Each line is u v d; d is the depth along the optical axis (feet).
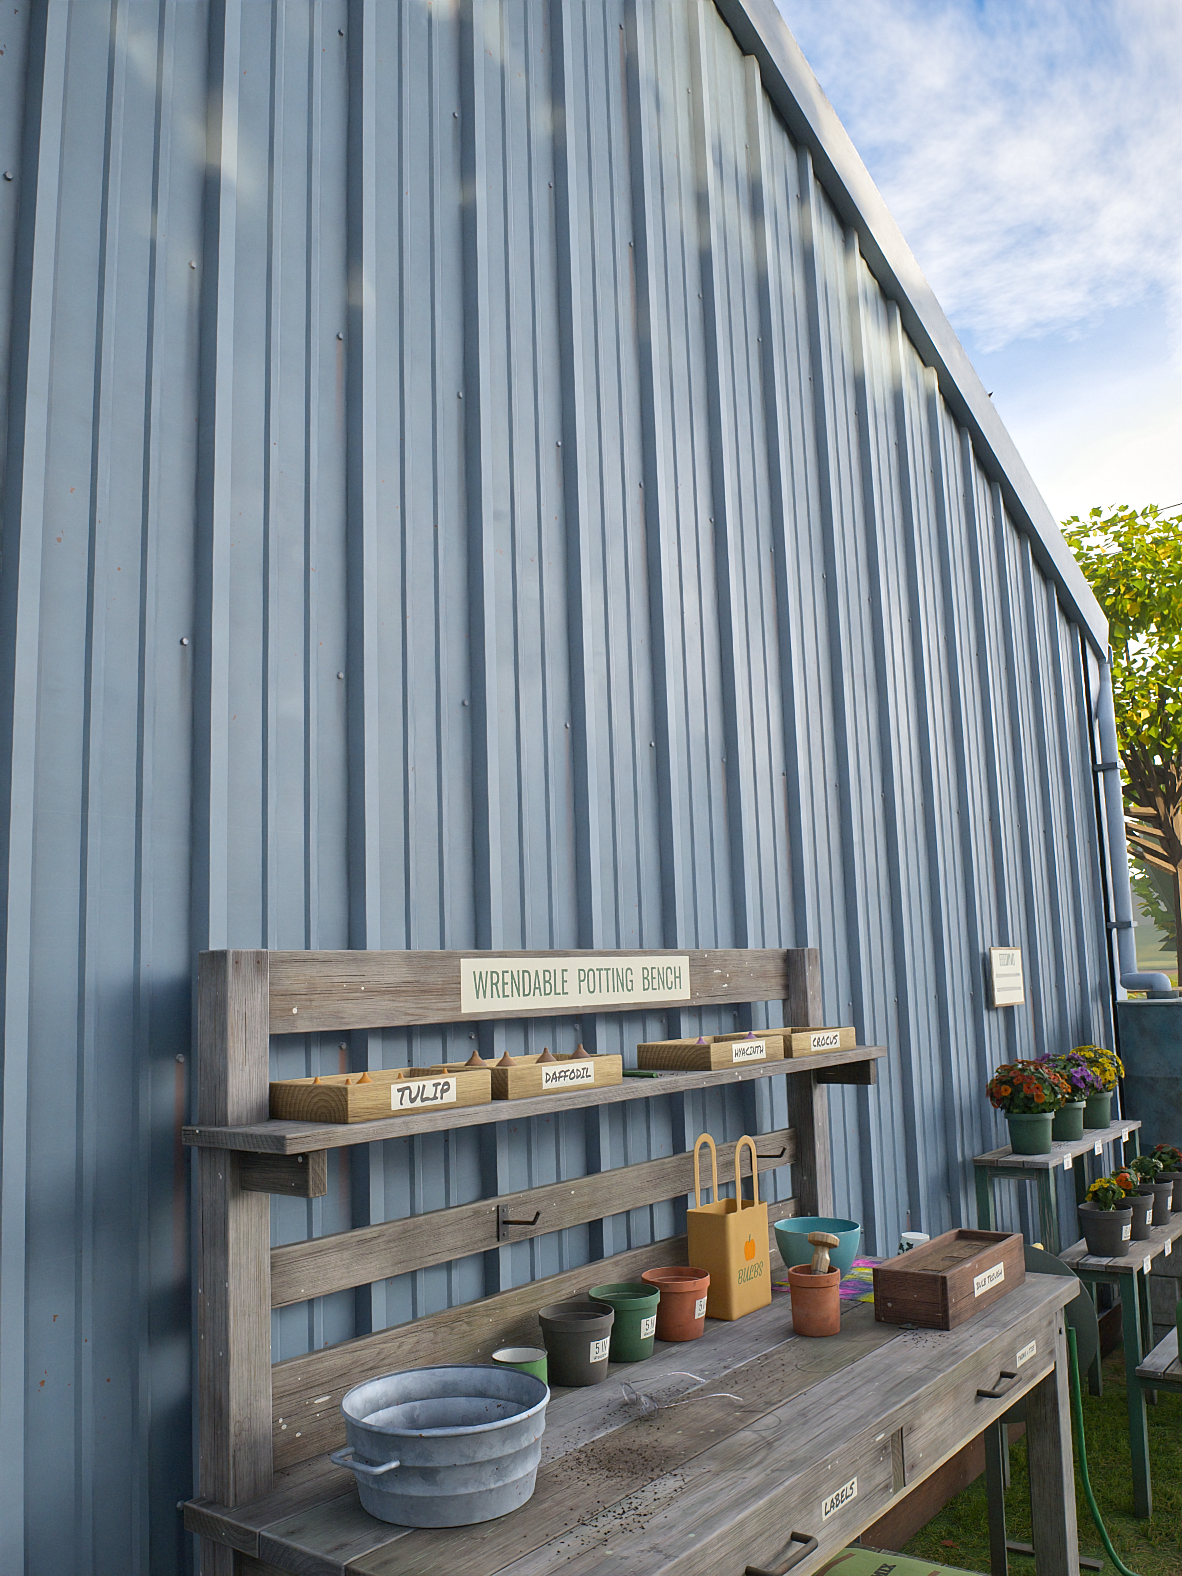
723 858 9.927
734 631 10.280
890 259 13.705
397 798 7.174
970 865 13.982
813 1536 5.424
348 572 7.059
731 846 10.040
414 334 7.716
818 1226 9.073
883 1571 8.200
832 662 11.876
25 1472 5.045
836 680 11.843
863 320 13.236
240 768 6.324
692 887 9.524
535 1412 5.190
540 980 7.475
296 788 6.597
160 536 6.090
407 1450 4.980
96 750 5.674
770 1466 5.517
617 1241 8.326
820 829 11.311
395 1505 5.014
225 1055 5.506
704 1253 8.068
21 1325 5.020
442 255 8.009
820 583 11.876
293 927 6.480
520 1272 7.545
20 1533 4.906
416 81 7.990
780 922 10.511
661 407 9.941
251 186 6.786
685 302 10.421
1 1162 5.044
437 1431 4.962
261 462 6.644
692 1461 5.611
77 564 5.714
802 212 12.515
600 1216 7.680
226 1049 5.506
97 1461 5.297
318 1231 6.364
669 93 10.635
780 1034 8.701
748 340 11.232
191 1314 5.748
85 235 5.920
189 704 6.121
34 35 5.771
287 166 7.014
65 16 5.838
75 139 5.926
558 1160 7.925
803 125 12.412
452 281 8.061
